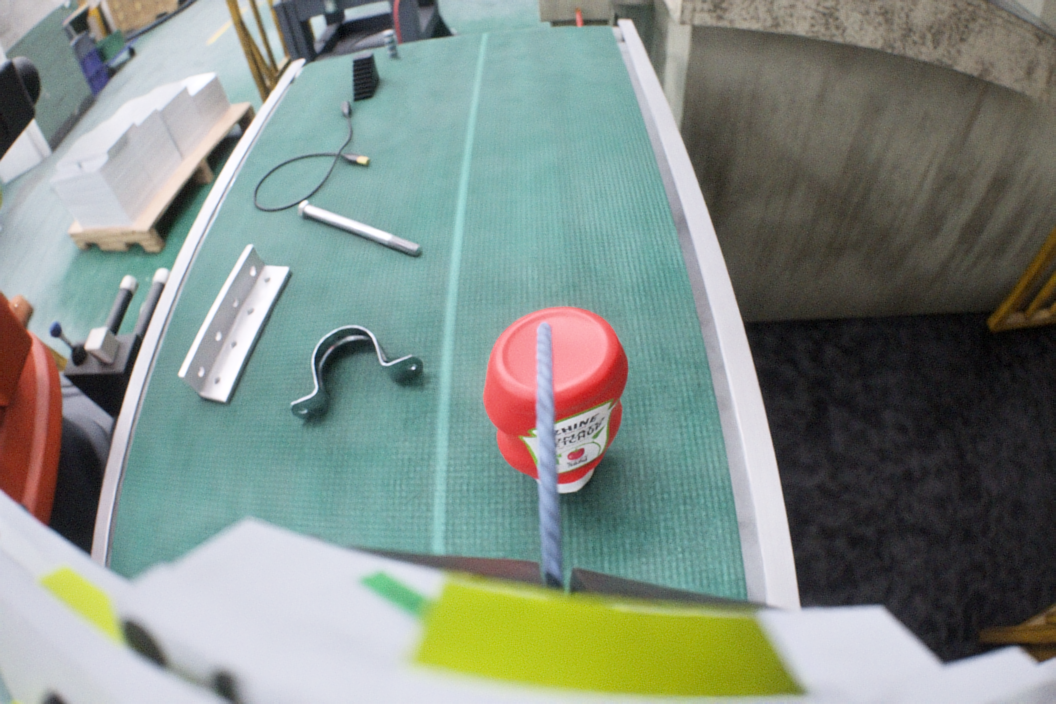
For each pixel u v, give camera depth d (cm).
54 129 269.0
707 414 40.4
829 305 138.1
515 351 26.1
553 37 77.0
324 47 212.1
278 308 48.3
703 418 40.3
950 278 127.8
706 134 92.4
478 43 77.2
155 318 49.5
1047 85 57.9
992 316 122.3
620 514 36.6
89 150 147.5
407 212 54.4
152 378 44.5
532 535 36.0
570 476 34.3
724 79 82.0
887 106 83.0
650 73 69.7
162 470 38.9
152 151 169.0
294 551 5.9
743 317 141.7
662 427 40.1
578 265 49.1
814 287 131.3
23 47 195.0
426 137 62.1
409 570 6.3
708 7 60.1
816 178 100.4
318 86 74.0
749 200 106.3
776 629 5.8
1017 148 85.1
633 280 47.9
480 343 44.9
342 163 60.6
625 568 34.4
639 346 44.1
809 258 121.7
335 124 66.2
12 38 175.9
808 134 91.0
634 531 35.8
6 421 33.3
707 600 8.3
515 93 66.8
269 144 65.5
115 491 38.0
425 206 54.8
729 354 43.7
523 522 36.6
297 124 67.6
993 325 122.2
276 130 67.5
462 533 36.2
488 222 52.8
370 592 5.5
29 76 31.7
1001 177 93.7
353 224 52.3
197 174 194.7
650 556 34.7
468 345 44.9
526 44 75.8
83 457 52.0
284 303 48.6
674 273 48.2
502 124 62.6
